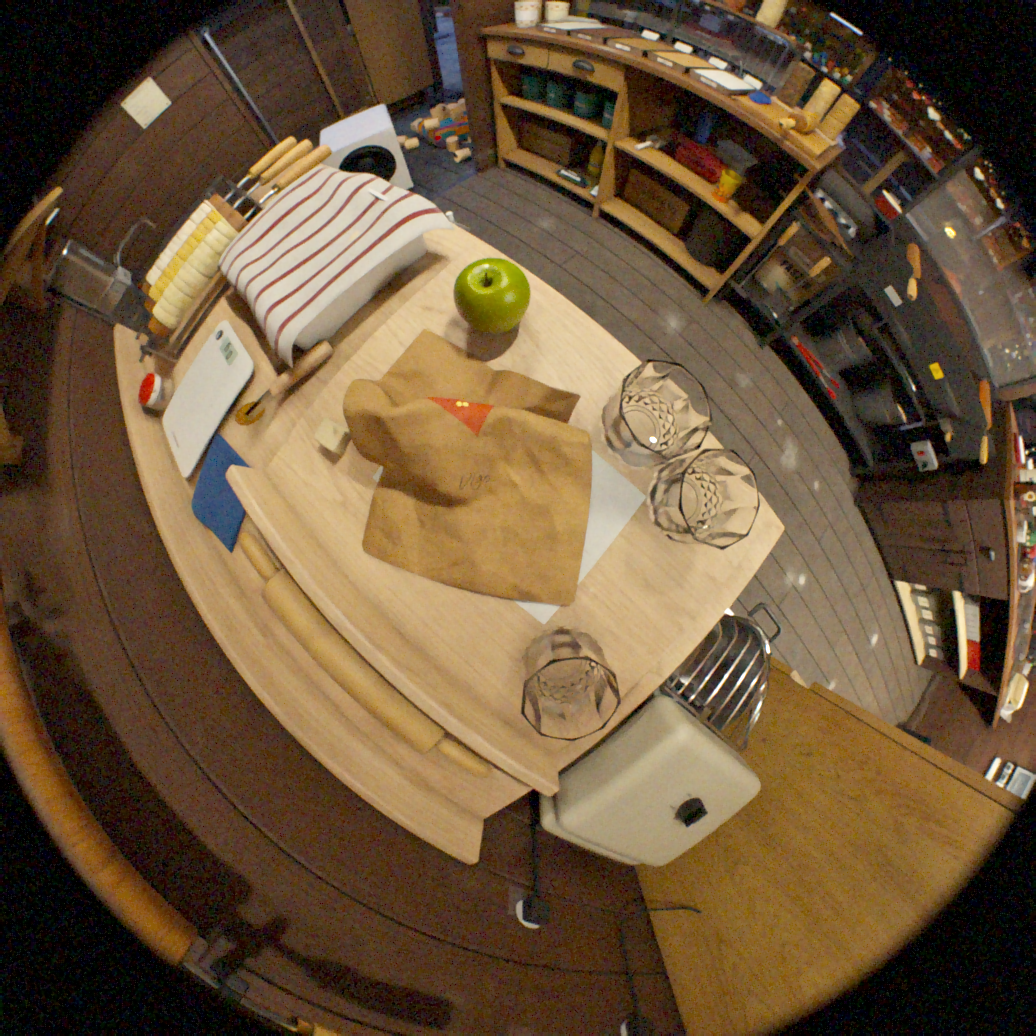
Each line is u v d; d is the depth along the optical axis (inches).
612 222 49.88
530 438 11.86
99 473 7.69
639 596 13.02
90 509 6.47
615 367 13.27
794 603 48.01
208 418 13.26
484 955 5.15
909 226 13.84
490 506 12.68
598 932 8.26
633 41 13.30
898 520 37.86
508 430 11.61
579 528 12.52
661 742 13.44
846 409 42.21
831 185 21.24
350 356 14.02
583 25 13.59
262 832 5.49
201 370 13.34
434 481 11.61
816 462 48.68
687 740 12.90
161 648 7.40
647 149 30.98
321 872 5.62
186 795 4.12
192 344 14.13
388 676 10.52
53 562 3.46
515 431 11.66
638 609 13.01
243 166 17.66
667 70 14.35
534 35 14.96
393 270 13.46
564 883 11.73
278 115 27.16
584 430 12.45
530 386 11.54
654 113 27.28
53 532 3.82
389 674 10.53
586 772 15.36
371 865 7.35
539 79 26.72
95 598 5.19
